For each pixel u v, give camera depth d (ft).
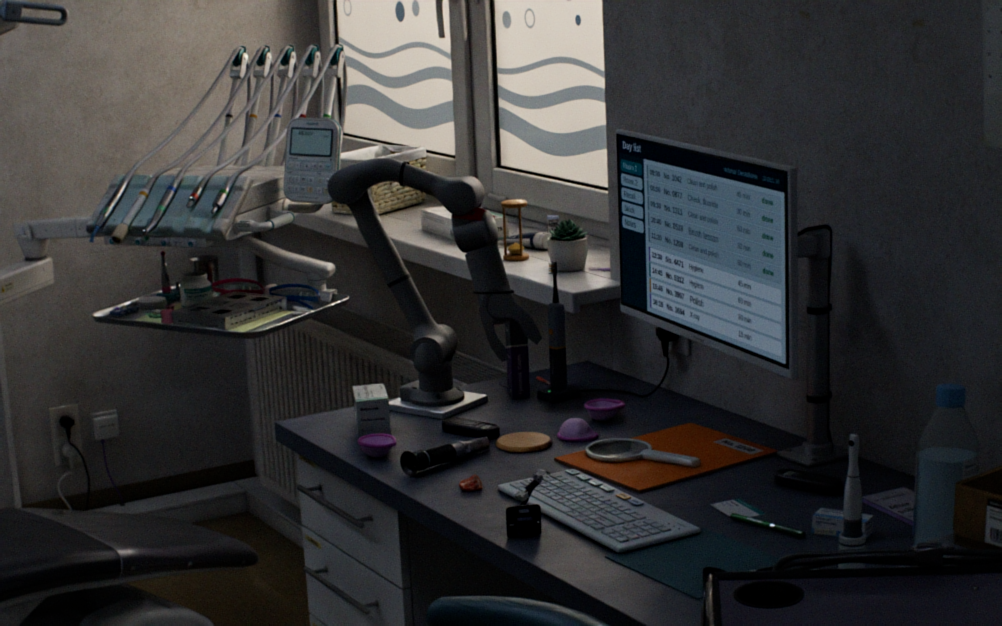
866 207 9.859
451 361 11.506
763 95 10.477
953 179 9.241
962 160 9.163
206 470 17.325
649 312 10.162
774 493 9.671
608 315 12.246
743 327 9.265
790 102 10.278
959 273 9.308
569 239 12.354
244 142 14.542
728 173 9.199
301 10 17.032
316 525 11.268
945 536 7.892
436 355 11.310
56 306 16.270
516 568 8.954
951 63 9.119
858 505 8.238
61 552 12.040
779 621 5.485
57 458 16.487
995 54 8.834
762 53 10.424
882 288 9.846
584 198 13.519
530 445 10.584
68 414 16.473
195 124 16.678
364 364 14.294
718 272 9.420
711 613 5.534
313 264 12.913
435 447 10.352
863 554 5.810
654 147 9.857
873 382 10.024
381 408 10.864
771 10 10.291
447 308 14.198
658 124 11.418
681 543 8.976
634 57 11.529
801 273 10.429
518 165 14.421
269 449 16.298
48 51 15.816
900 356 9.800
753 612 5.564
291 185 12.986
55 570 11.884
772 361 9.057
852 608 5.553
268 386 16.122
